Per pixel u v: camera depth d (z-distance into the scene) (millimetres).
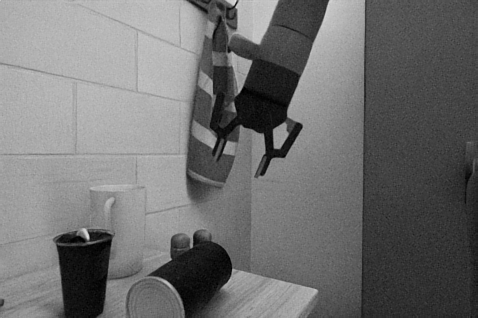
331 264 1432
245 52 429
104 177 909
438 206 830
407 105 868
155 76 1072
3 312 551
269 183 1598
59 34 794
